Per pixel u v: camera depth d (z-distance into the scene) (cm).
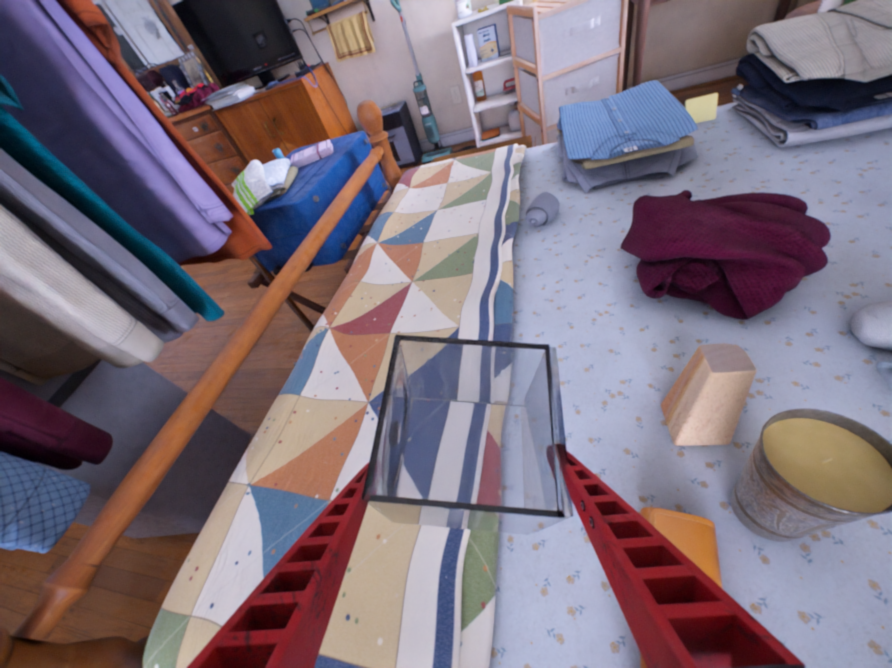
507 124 281.7
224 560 45.9
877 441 26.8
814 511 26.2
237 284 242.5
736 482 36.2
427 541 41.2
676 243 52.5
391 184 131.9
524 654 34.0
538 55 134.6
